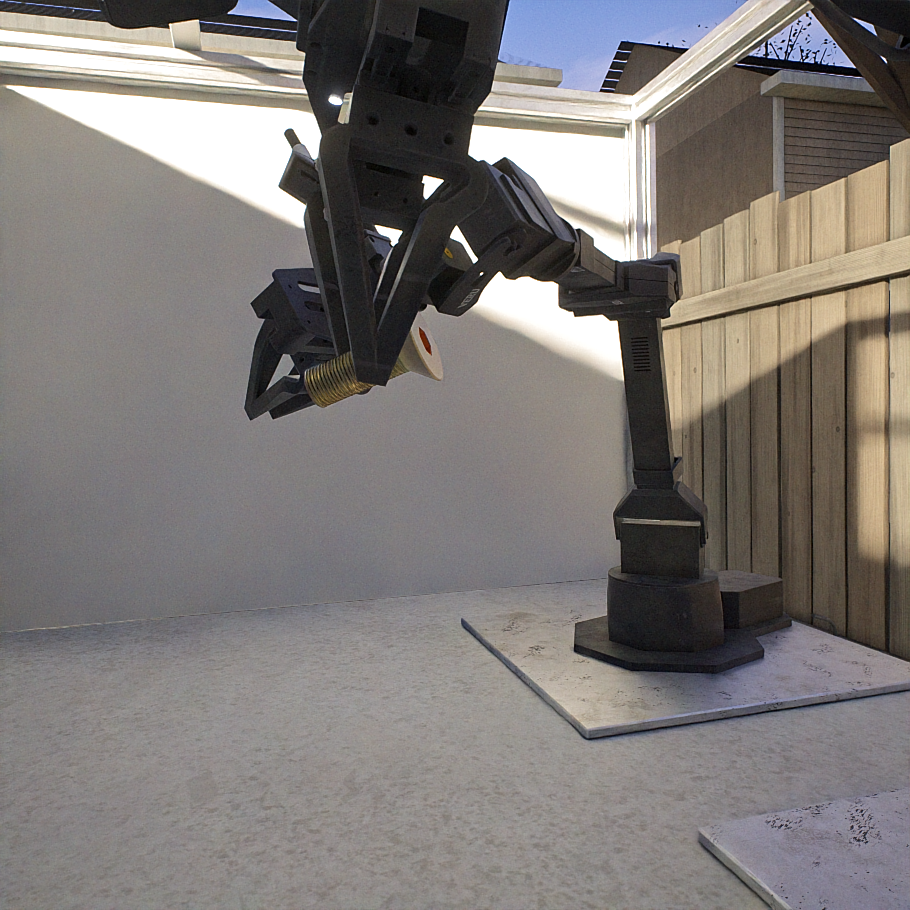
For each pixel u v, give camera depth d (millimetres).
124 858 482
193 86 1052
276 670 839
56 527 1036
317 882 452
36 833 514
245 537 1105
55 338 1028
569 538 1248
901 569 2092
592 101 1193
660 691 721
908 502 2062
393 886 447
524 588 1208
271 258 1102
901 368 2069
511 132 1197
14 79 1004
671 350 3211
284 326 422
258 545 1111
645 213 1232
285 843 495
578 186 1231
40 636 998
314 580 1135
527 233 439
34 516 1028
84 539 1046
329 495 1137
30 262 1017
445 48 245
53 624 1039
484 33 206
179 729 684
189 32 982
